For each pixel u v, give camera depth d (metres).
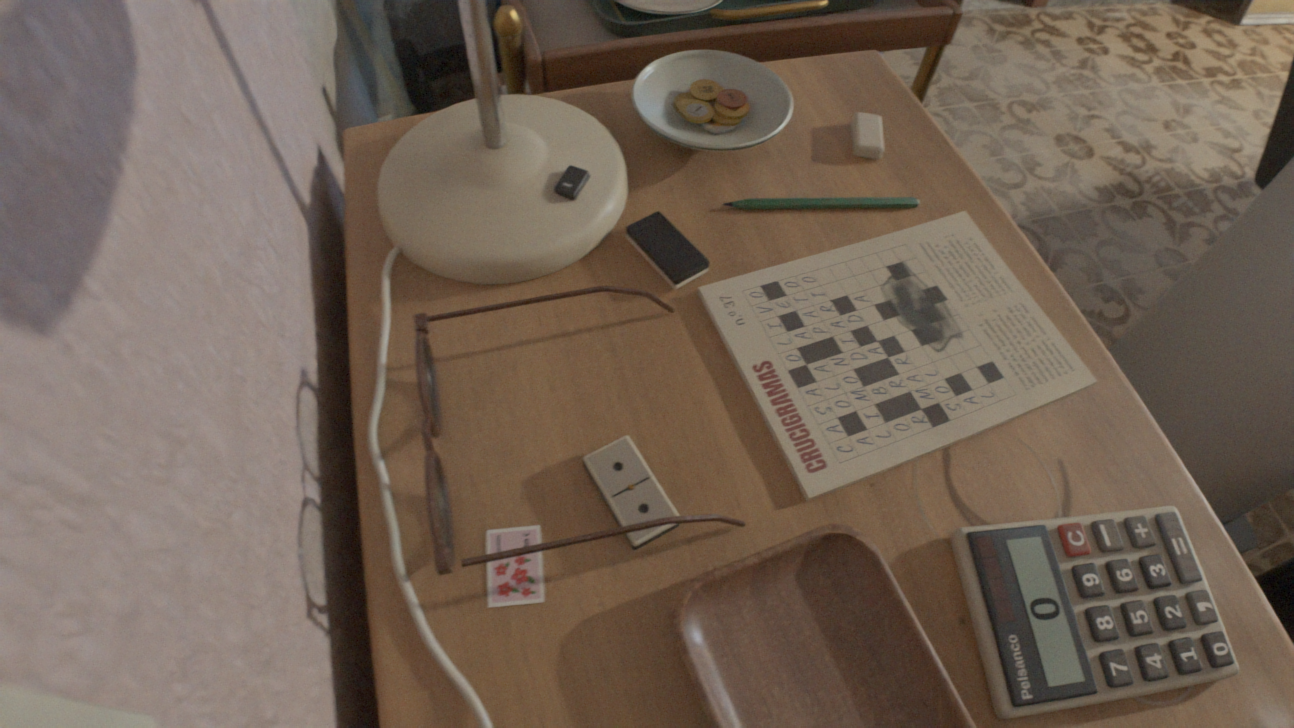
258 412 0.274
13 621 0.117
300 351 0.347
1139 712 0.266
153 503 0.180
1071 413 0.350
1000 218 0.430
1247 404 0.766
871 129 0.458
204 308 0.241
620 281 0.395
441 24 1.579
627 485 0.316
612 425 0.344
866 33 0.570
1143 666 0.264
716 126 0.447
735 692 0.271
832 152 0.460
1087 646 0.273
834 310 0.379
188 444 0.208
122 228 0.192
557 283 0.394
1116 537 0.296
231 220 0.284
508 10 0.501
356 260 0.402
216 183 0.274
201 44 0.279
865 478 0.328
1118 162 1.556
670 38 0.531
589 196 0.401
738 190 0.438
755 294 0.385
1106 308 1.302
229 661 0.200
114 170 0.192
